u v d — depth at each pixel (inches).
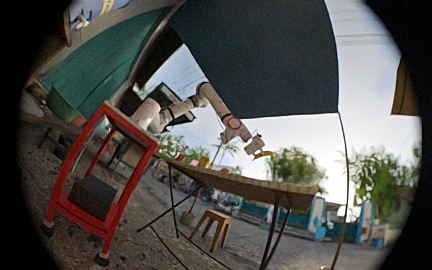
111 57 43.69
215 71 69.52
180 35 57.98
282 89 57.96
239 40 46.83
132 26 35.10
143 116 23.83
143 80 134.45
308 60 39.70
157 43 83.45
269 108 73.97
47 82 12.10
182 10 42.92
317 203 223.23
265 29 37.78
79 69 25.75
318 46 32.96
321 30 27.13
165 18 46.97
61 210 7.64
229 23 41.57
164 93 89.00
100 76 50.19
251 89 67.62
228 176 22.83
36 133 15.25
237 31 43.50
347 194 31.10
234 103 85.06
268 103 70.98
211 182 40.39
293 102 61.66
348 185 32.48
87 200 12.46
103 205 14.20
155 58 99.71
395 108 17.04
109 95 99.12
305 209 25.87
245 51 50.13
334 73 37.55
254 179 19.57
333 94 45.31
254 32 40.71
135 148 80.76
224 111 27.63
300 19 27.75
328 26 24.15
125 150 74.61
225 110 27.75
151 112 25.27
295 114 67.91
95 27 15.28
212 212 51.42
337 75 37.44
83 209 11.55
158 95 106.08
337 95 44.37
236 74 63.96
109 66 51.04
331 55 32.53
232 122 26.37
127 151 75.99
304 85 50.33
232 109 90.96
